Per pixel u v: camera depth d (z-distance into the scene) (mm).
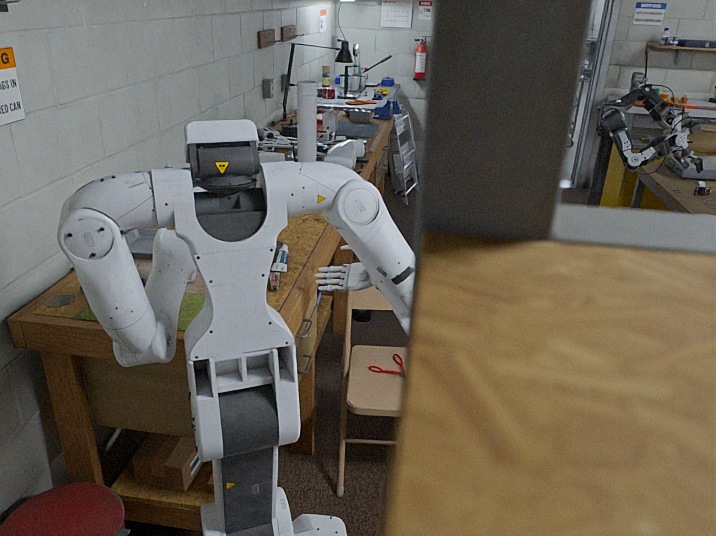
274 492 1344
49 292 1669
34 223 1643
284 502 1429
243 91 3237
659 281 143
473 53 147
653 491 81
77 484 1694
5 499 1628
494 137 155
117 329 1043
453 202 164
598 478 83
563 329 120
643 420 95
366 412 1982
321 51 5116
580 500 80
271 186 1038
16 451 1655
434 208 165
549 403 98
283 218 1061
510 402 98
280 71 3921
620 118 2763
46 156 1666
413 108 5813
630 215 186
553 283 140
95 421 1746
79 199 959
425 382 102
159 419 1707
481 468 84
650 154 2710
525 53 146
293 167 1065
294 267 1875
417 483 81
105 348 1525
